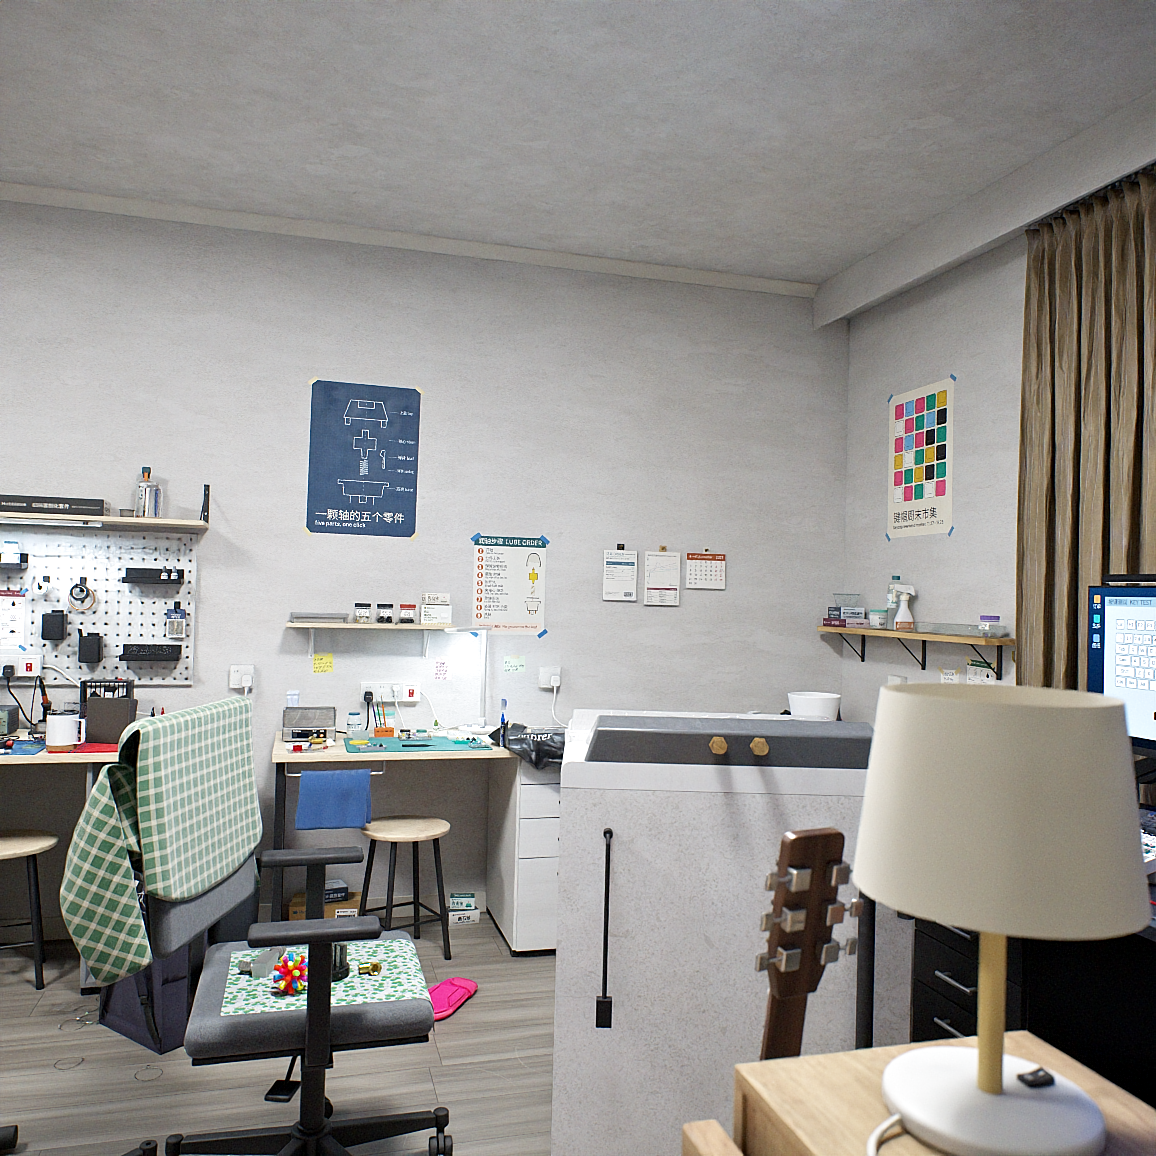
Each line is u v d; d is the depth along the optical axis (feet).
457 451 12.894
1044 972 7.248
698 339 13.853
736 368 14.013
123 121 9.749
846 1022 6.202
